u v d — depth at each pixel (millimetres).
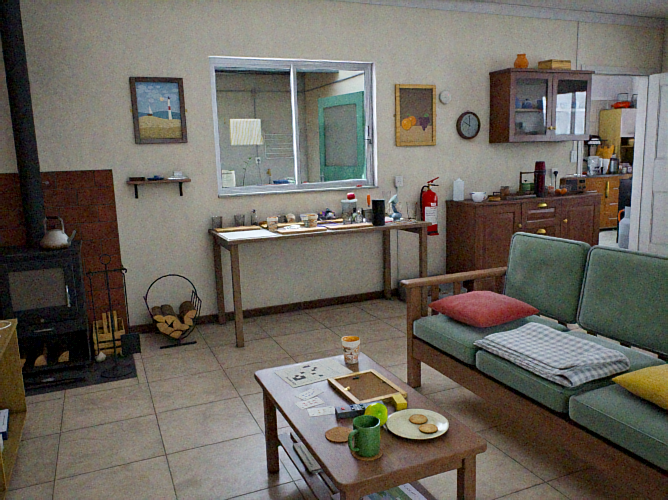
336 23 4505
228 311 4498
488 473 2269
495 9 5069
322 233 3954
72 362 3525
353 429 1623
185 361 3633
